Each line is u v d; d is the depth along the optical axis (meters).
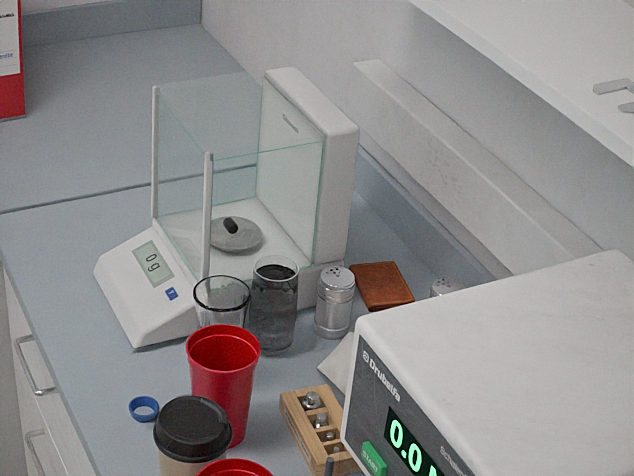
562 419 0.836
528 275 0.995
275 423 1.445
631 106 1.009
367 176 1.897
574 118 1.015
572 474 0.786
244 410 1.371
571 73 1.066
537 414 0.838
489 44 1.114
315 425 1.415
